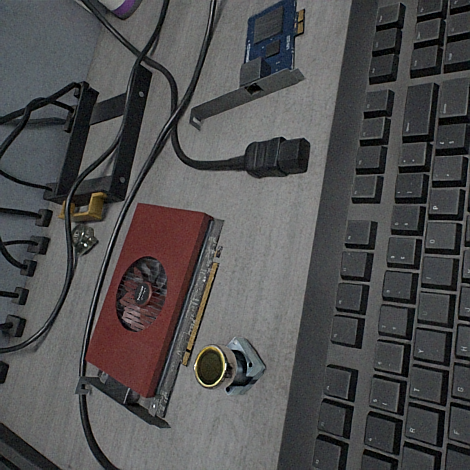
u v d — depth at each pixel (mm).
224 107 385
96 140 519
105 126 515
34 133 533
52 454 408
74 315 448
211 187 375
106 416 377
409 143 245
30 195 533
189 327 342
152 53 494
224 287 336
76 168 520
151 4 527
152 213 386
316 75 337
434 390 205
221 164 359
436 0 259
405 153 244
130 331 359
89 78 575
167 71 455
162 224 374
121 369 352
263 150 325
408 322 221
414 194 235
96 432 380
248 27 399
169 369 342
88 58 585
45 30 537
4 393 490
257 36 383
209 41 434
